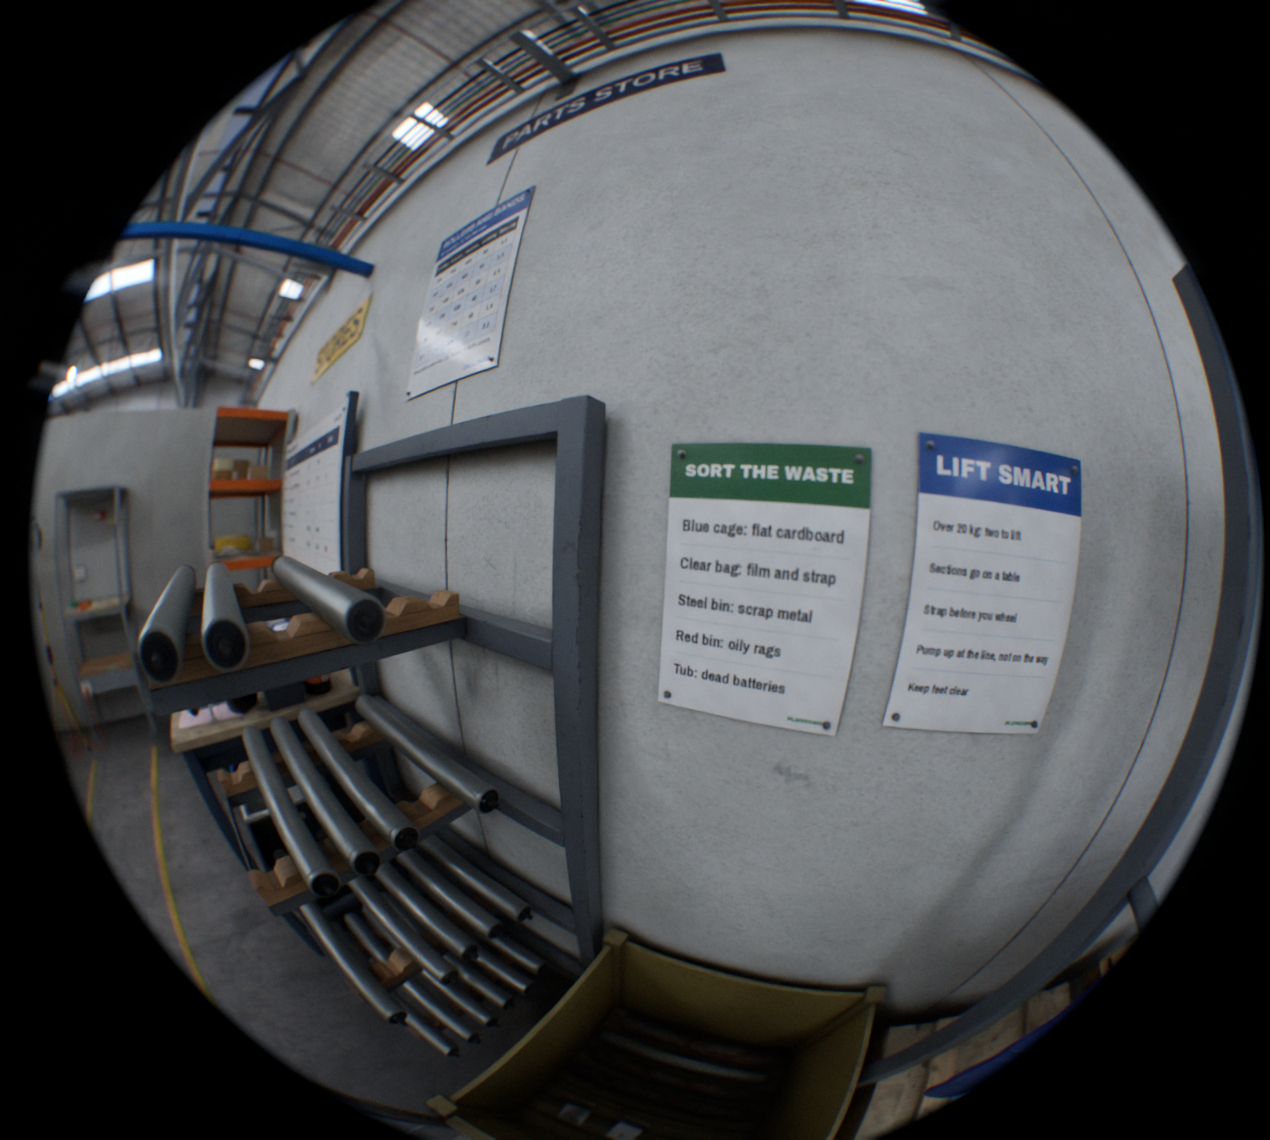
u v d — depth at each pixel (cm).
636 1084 24.7
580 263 44.3
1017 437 24.2
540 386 48.6
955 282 24.2
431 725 70.3
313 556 88.1
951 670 29.1
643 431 42.4
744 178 32.3
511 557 53.2
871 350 30.4
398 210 75.5
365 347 77.3
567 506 41.2
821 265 30.9
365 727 59.3
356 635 28.1
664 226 38.2
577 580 41.4
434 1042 21.5
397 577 70.0
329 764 42.5
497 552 54.5
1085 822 16.8
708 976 40.1
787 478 35.5
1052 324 18.8
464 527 57.7
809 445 34.2
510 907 49.2
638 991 48.9
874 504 32.3
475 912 45.6
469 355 54.7
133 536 80.2
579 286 44.6
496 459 53.3
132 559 80.1
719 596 39.7
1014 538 25.3
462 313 55.6
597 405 40.8
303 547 94.5
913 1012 23.5
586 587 42.7
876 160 23.7
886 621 32.5
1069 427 20.5
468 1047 31.5
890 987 28.2
